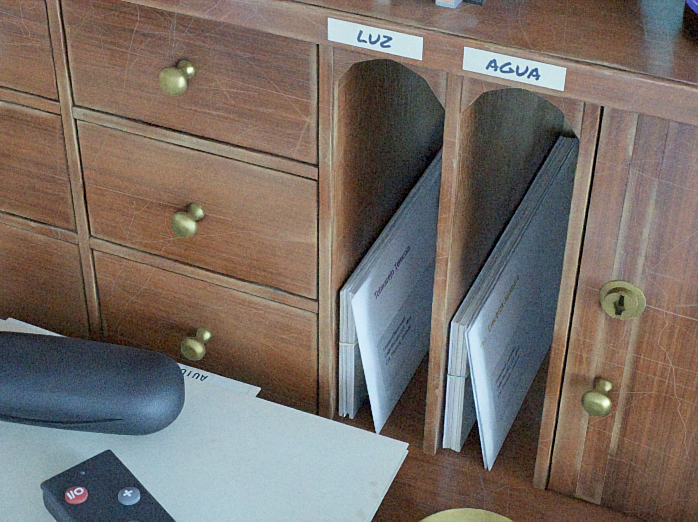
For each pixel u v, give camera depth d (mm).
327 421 804
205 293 838
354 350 827
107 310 885
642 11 664
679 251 681
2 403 774
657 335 716
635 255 693
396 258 848
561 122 945
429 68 680
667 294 699
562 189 915
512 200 859
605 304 710
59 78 785
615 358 736
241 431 796
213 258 818
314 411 859
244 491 758
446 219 728
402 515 797
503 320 823
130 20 740
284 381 854
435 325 774
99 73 771
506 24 651
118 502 723
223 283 825
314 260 785
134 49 751
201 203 796
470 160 733
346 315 812
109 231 842
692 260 681
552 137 929
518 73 636
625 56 627
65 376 773
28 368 777
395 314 855
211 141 765
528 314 868
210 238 809
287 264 796
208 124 760
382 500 806
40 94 799
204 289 836
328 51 698
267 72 722
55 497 726
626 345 728
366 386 871
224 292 831
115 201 825
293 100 726
